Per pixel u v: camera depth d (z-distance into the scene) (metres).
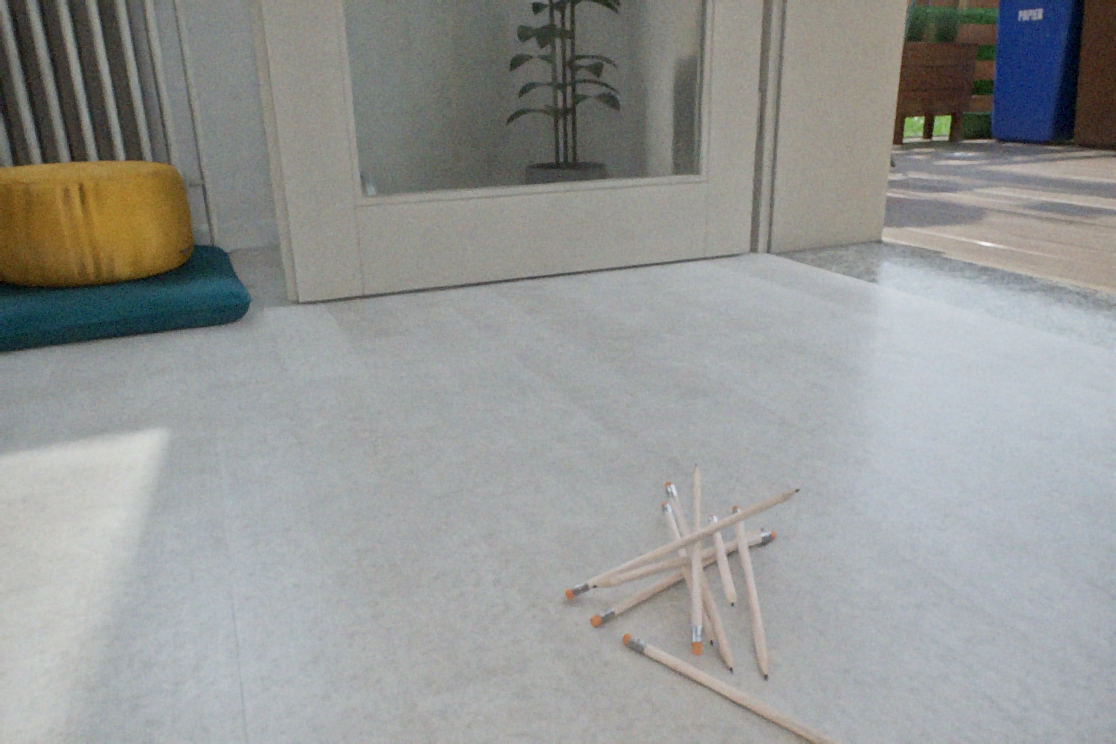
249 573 0.645
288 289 1.434
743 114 1.662
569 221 1.580
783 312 1.337
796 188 1.766
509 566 0.648
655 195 1.637
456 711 0.499
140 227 1.324
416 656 0.548
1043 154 3.869
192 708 0.505
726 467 0.806
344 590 0.621
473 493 0.765
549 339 1.219
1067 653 0.539
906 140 4.859
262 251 1.915
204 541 0.692
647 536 0.687
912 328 1.239
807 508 0.727
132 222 1.313
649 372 1.073
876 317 1.299
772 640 0.557
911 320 1.280
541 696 0.510
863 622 0.574
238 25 1.832
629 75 2.218
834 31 1.689
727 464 0.813
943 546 0.664
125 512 0.742
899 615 0.580
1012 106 4.475
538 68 2.126
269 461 0.838
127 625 0.585
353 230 1.425
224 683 0.526
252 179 1.936
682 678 0.523
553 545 0.676
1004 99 4.509
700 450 0.845
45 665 0.546
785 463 0.813
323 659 0.547
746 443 0.859
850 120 1.770
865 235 1.880
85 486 0.792
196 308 1.288
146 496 0.770
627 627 0.573
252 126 1.903
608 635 0.565
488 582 0.628
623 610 0.586
